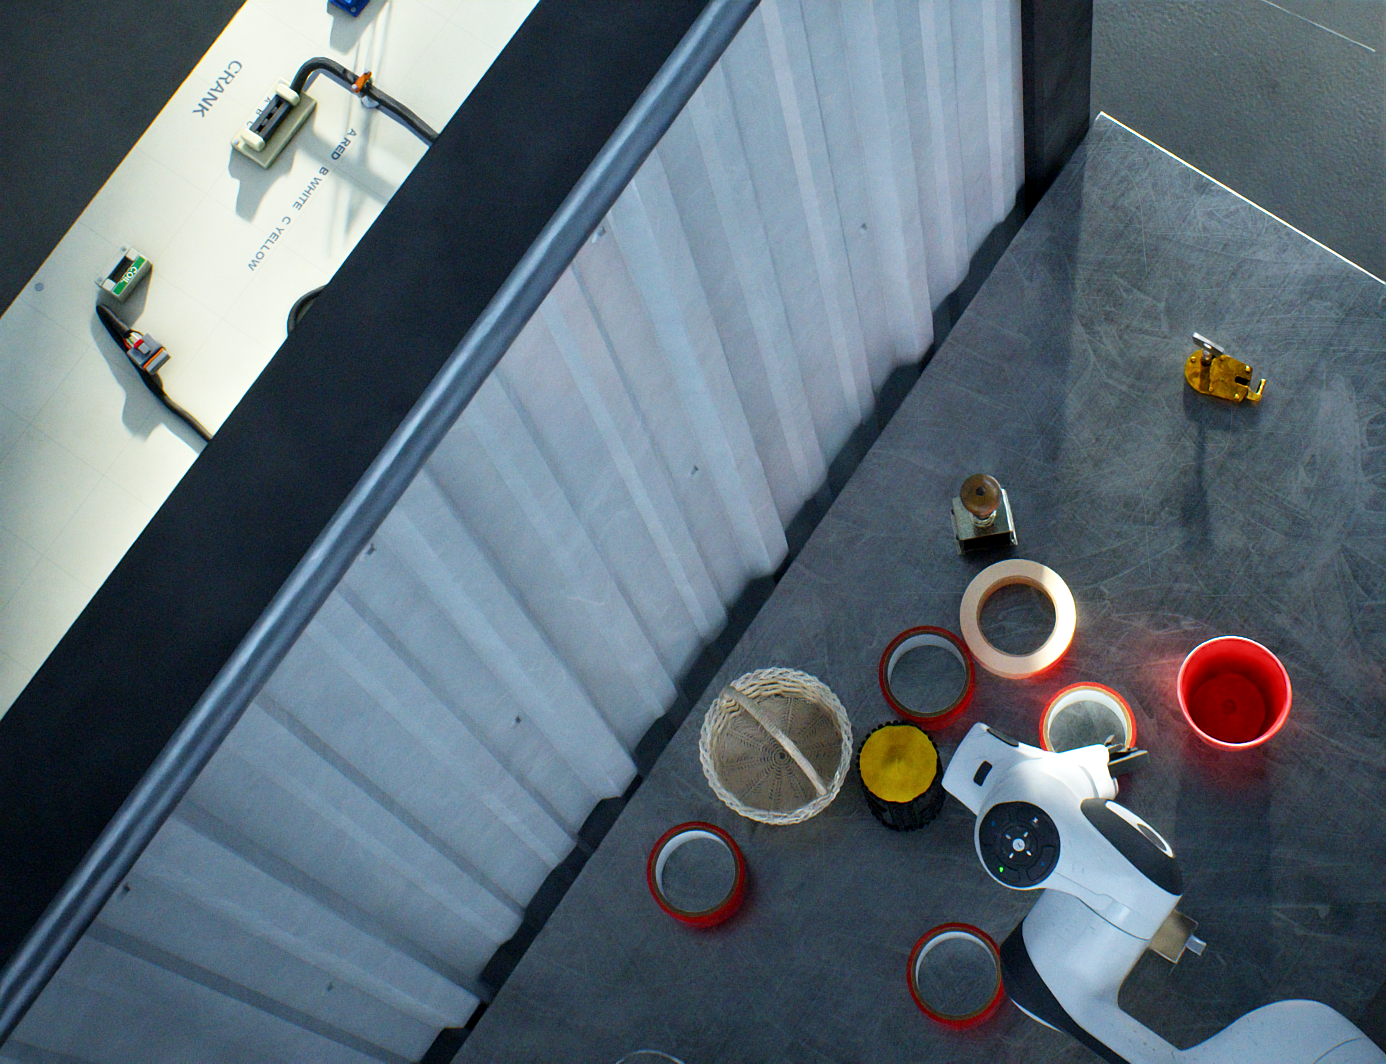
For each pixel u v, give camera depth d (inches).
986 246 129.84
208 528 76.31
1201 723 120.06
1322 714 120.20
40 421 127.47
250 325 128.30
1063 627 120.99
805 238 103.75
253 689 73.44
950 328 132.43
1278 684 117.82
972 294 132.61
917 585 122.89
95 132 170.33
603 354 89.92
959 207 120.21
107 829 72.38
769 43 88.74
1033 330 126.12
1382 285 125.83
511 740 105.30
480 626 92.70
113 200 130.54
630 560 106.30
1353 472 123.32
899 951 118.20
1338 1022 96.18
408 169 130.18
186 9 172.47
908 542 123.50
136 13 172.58
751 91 89.76
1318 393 124.49
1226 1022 116.58
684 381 99.11
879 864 119.34
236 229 129.76
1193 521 123.06
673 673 121.44
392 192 129.88
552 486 92.55
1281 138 165.90
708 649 124.58
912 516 123.84
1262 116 166.39
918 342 124.21
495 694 100.42
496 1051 117.90
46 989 78.43
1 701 123.64
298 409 77.19
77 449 126.97
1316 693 120.49
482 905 113.17
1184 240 127.00
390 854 98.99
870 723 121.18
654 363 96.01
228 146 131.04
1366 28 167.70
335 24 132.62
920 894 118.87
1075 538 123.13
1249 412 124.40
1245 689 120.40
